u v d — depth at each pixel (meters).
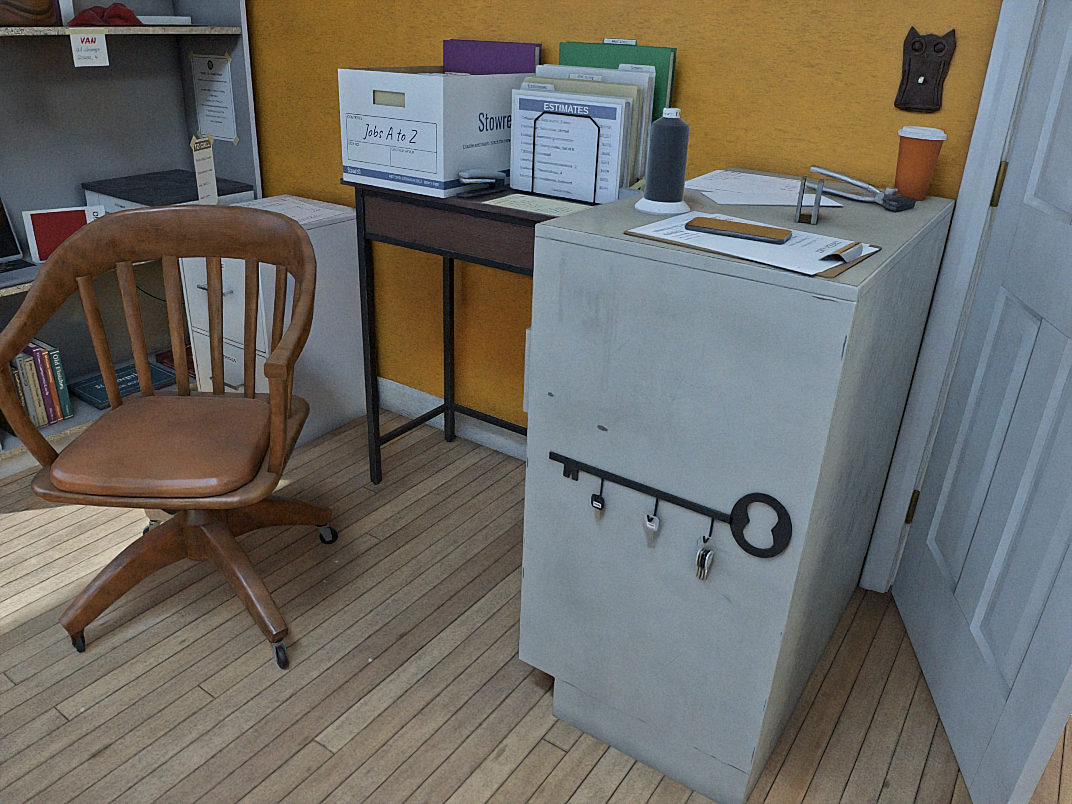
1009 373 1.475
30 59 2.367
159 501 1.485
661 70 1.800
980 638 1.488
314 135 2.598
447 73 2.155
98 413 2.522
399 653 1.749
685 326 1.146
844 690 1.695
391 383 2.781
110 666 1.667
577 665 1.512
